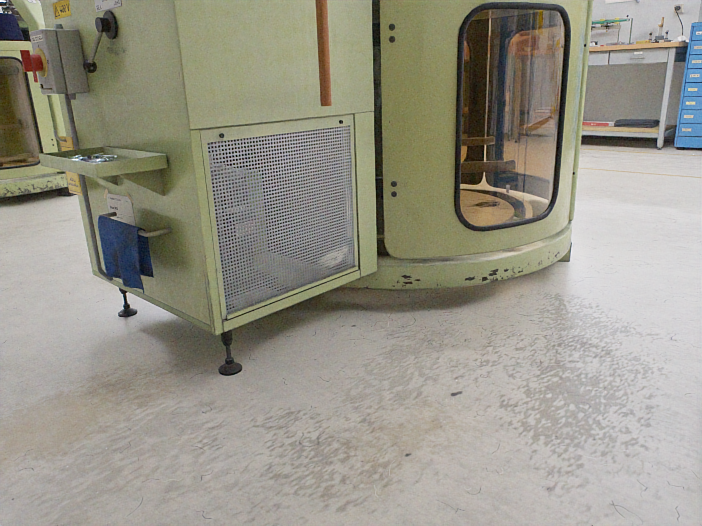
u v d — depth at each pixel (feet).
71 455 3.654
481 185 11.904
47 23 4.949
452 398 4.128
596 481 3.243
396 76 4.986
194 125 3.773
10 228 9.764
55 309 6.090
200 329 5.454
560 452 3.500
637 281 6.241
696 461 3.374
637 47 15.525
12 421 4.055
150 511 3.146
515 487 3.220
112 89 4.408
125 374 4.656
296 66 4.305
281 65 4.200
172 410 4.115
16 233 9.405
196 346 5.103
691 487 3.168
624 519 2.962
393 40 4.881
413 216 5.375
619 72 17.964
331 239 4.971
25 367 4.839
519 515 3.016
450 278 5.543
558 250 6.193
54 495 3.299
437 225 5.407
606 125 17.383
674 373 4.348
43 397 4.356
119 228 4.460
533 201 7.974
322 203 5.262
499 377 4.388
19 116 13.653
